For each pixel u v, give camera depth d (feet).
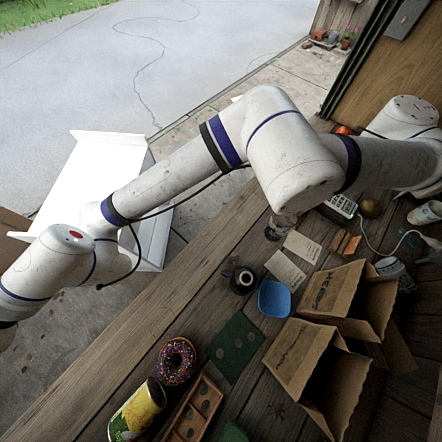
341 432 0.956
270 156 1.008
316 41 10.863
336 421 1.017
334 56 10.478
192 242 2.153
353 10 9.855
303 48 10.715
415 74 2.343
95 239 1.622
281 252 2.147
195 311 1.833
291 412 1.531
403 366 1.333
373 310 1.353
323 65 9.939
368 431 1.501
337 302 1.343
